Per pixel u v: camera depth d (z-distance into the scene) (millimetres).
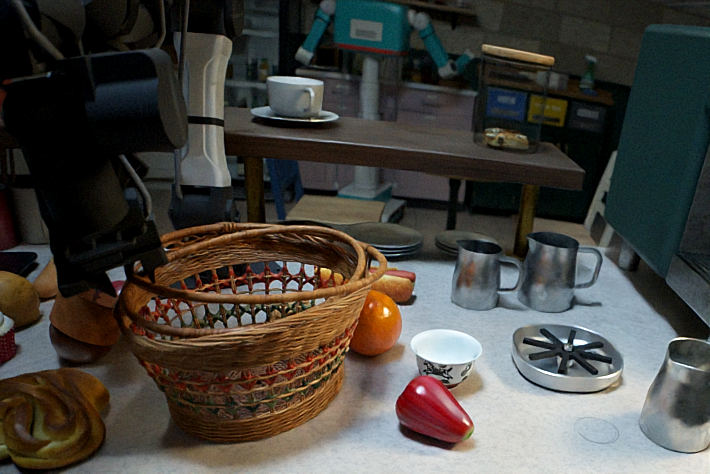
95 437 491
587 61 4345
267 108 908
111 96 335
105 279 471
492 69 4148
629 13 4202
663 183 923
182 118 386
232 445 542
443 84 3801
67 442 460
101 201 386
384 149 849
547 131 4120
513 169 918
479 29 4026
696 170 848
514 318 896
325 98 3628
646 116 981
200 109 672
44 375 496
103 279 462
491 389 715
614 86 4499
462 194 4253
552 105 4023
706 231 909
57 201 367
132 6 399
